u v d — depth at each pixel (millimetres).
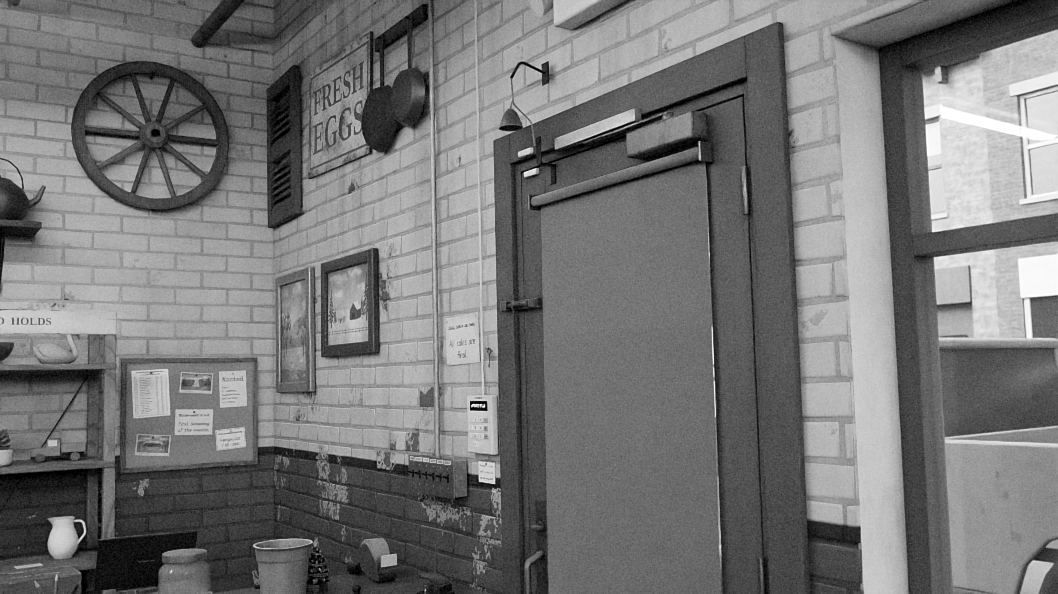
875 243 1795
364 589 2752
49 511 3754
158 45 4147
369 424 3437
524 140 2599
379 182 3420
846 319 1729
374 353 3417
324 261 3844
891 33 1771
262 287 4322
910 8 1649
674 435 2076
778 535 1819
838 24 1756
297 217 4122
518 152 2601
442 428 2978
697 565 2004
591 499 2313
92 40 3996
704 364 2007
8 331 3371
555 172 2499
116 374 3942
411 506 3143
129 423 3937
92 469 3814
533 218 2584
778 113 1848
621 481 2222
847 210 1755
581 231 2385
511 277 2635
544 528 2497
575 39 2449
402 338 3238
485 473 2753
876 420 1752
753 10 1936
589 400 2335
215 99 4273
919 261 1786
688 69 2064
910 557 1762
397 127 3313
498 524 2692
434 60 3092
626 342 2223
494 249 2748
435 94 3081
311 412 3914
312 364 3875
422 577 2626
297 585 2594
